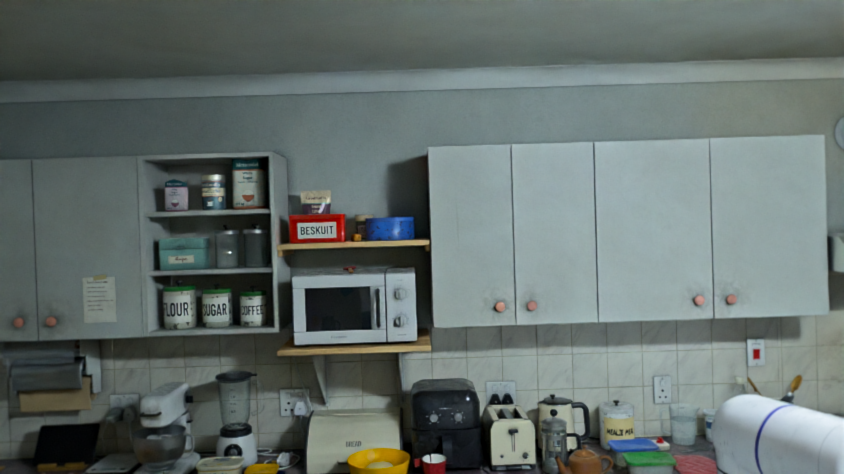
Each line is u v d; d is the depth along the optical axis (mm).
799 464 1061
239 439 2829
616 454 2869
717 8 2236
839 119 3085
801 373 3098
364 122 3063
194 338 3069
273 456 2979
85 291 2739
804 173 2763
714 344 3093
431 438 2701
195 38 2395
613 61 2956
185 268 2810
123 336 2744
